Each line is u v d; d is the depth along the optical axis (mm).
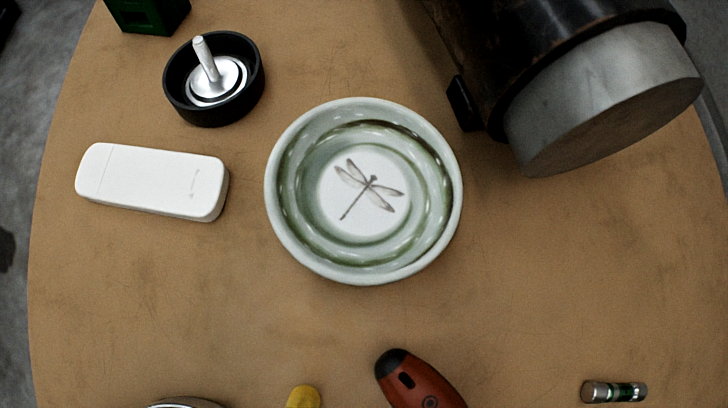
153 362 146
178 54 178
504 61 114
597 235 184
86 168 161
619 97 87
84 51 202
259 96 189
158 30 200
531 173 150
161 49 203
